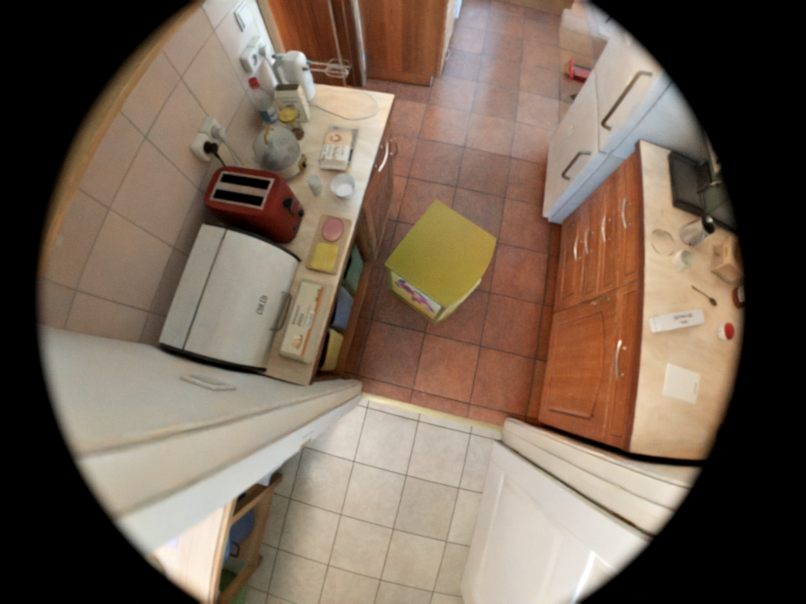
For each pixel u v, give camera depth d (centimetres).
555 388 150.0
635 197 114.8
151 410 29.3
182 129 80.5
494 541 128.6
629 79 105.2
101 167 59.7
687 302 96.5
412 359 179.9
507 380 175.3
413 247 146.9
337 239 104.1
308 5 166.9
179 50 69.4
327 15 171.2
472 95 223.2
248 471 42.4
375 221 153.5
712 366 90.9
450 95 223.7
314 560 155.6
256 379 83.7
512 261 191.7
